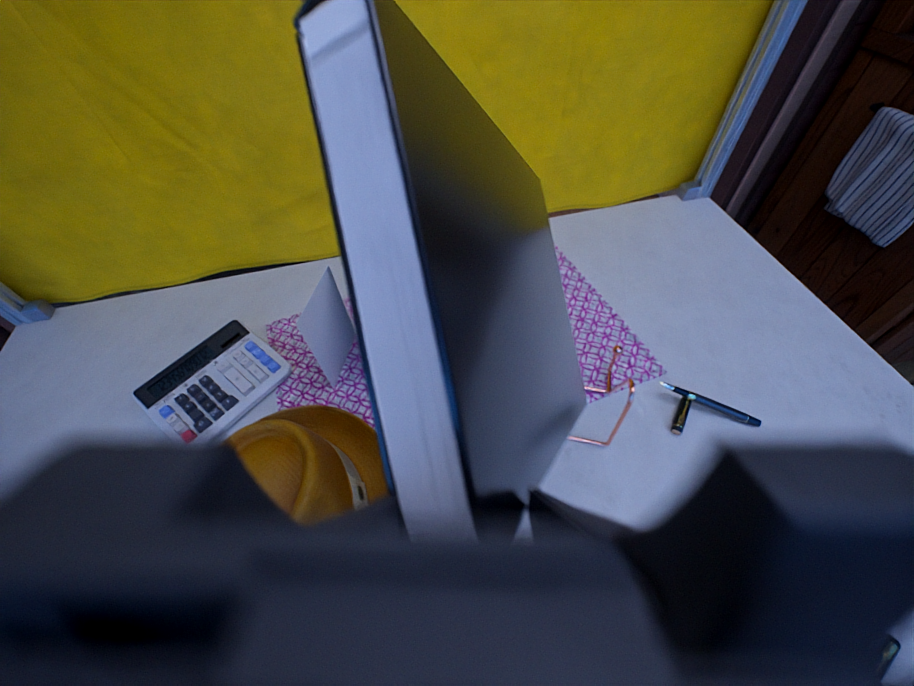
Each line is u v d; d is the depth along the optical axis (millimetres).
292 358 627
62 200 606
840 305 1229
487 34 560
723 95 707
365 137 122
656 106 685
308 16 127
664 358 591
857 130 1088
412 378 121
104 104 531
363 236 125
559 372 243
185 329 685
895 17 952
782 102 1140
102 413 592
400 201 118
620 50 607
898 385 542
